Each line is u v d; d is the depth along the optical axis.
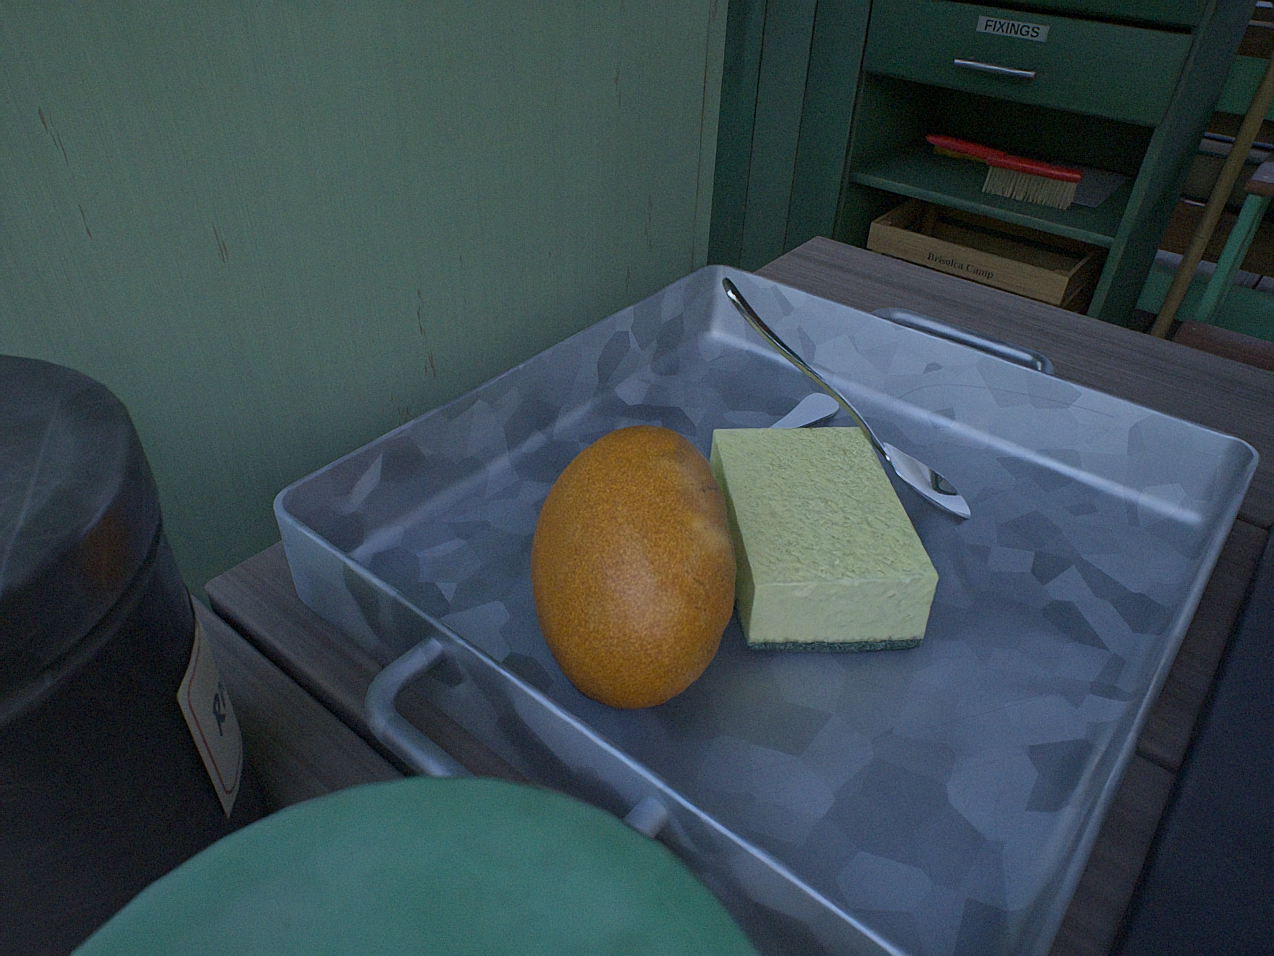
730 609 0.259
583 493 0.268
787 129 1.717
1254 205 1.428
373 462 0.323
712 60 0.516
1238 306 1.778
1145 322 2.073
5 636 0.140
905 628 0.297
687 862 0.220
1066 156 1.799
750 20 1.664
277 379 0.370
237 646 0.302
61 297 0.292
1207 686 0.299
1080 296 1.712
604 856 0.117
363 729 0.283
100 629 0.160
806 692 0.287
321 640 0.305
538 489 0.368
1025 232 1.838
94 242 0.294
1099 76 1.354
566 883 0.115
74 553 0.149
